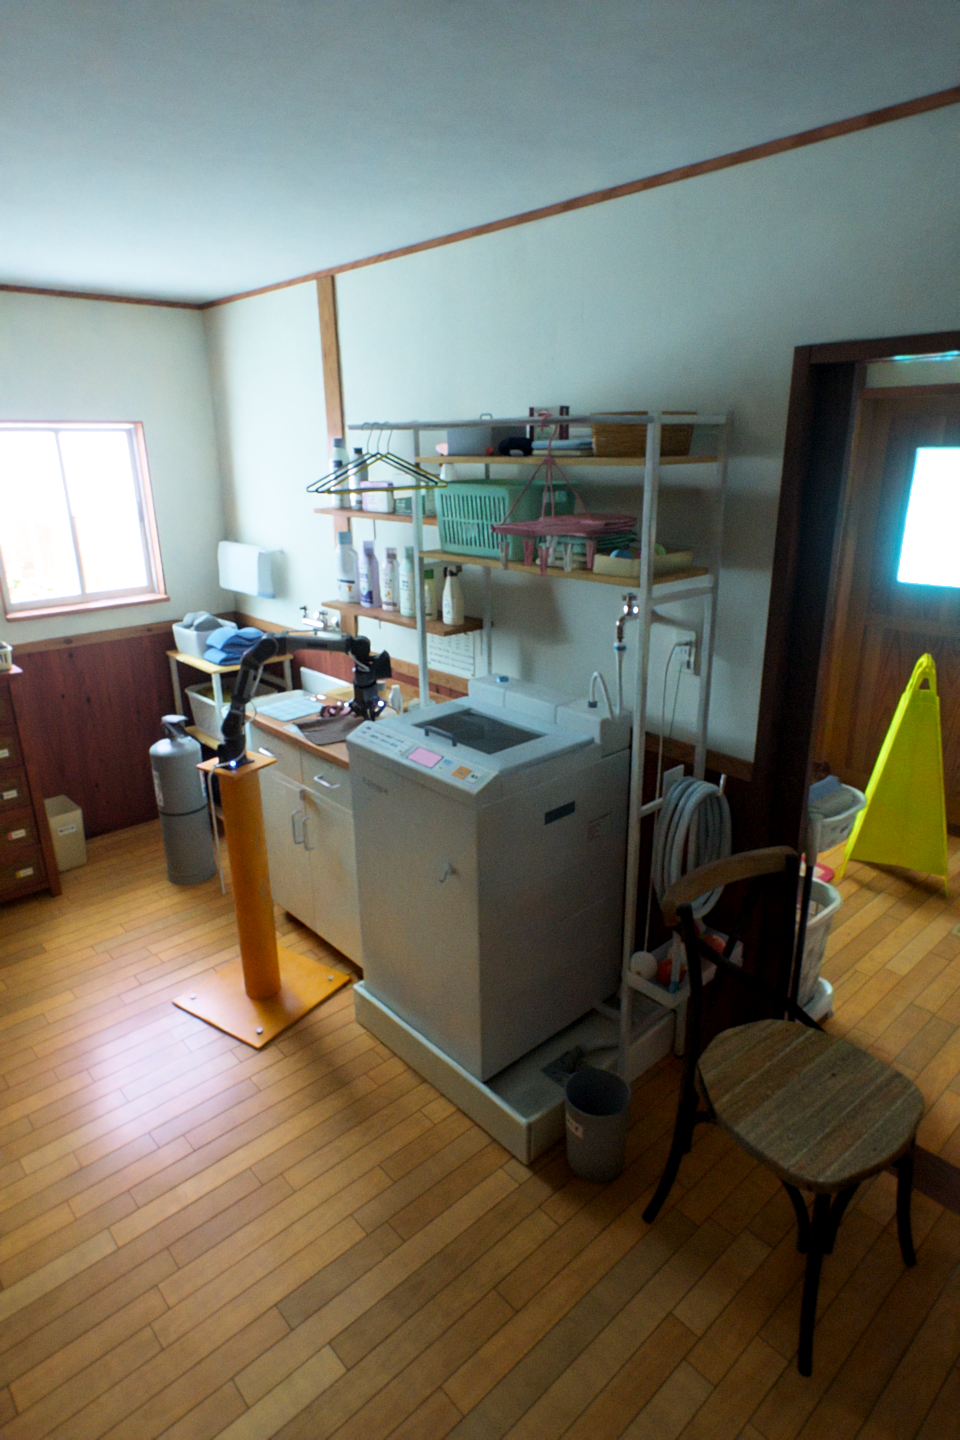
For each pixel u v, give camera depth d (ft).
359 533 10.831
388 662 8.364
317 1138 7.495
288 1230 6.636
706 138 5.854
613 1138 6.858
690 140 5.887
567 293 7.556
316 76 4.775
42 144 5.822
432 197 7.155
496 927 7.190
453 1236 6.563
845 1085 5.990
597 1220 6.679
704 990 8.173
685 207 6.547
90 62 4.585
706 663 7.088
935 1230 6.575
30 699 12.181
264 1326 5.929
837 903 8.398
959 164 5.181
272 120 5.415
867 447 12.921
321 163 6.253
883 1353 5.713
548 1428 5.304
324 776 9.120
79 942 10.495
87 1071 8.345
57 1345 5.839
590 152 6.094
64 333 11.450
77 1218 6.776
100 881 11.947
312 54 4.507
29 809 11.077
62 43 4.370
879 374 12.274
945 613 12.708
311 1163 7.239
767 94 5.126
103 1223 6.727
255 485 12.567
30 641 12.006
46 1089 8.123
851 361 5.887
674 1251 6.422
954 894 11.303
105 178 6.566
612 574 6.573
